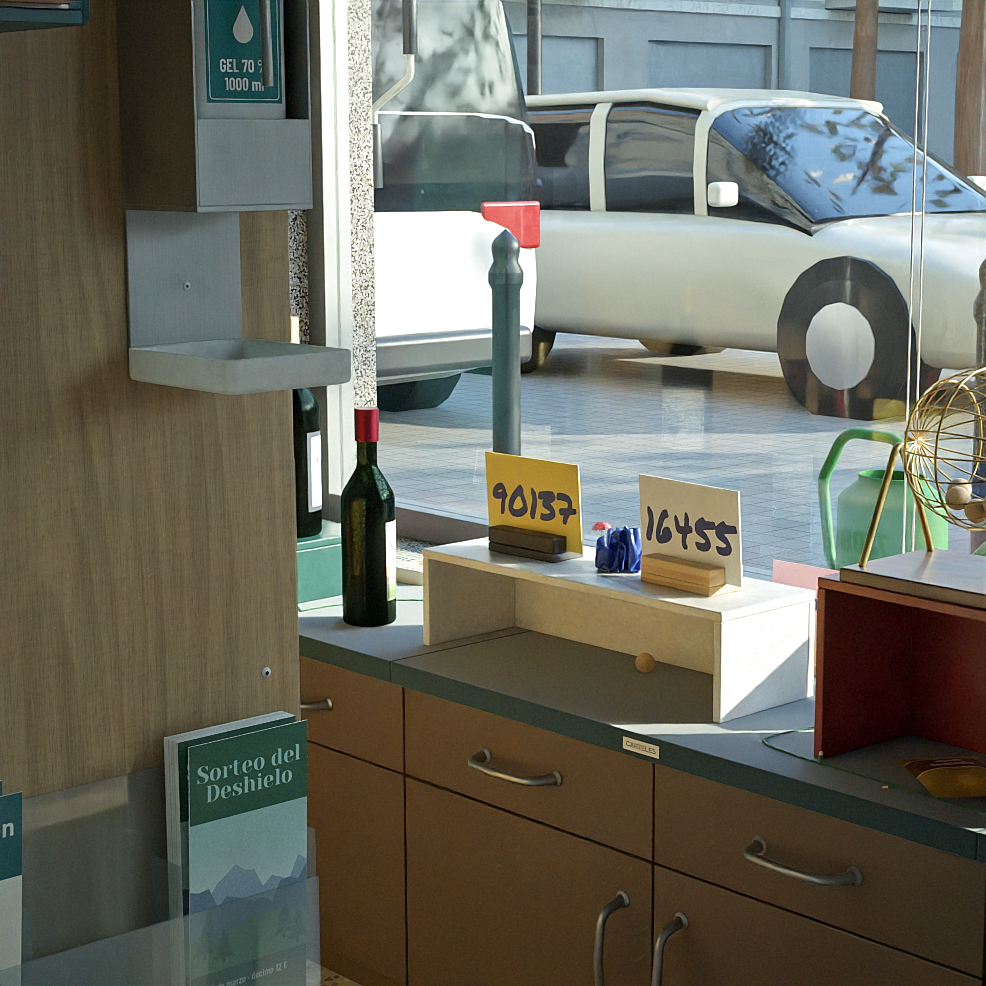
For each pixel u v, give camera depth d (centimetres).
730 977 225.1
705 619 253.6
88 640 136.0
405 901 268.4
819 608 216.2
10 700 132.6
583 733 235.5
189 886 139.0
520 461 262.7
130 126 131.8
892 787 208.9
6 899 129.1
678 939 230.6
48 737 134.8
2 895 128.8
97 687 136.9
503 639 272.6
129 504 136.8
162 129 129.1
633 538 251.3
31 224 129.4
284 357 128.5
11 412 130.1
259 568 144.7
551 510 260.2
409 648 268.0
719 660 231.3
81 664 135.8
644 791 231.9
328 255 352.7
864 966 210.5
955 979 201.9
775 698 238.8
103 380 134.3
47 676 134.2
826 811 209.3
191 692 142.1
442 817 260.3
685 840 227.9
